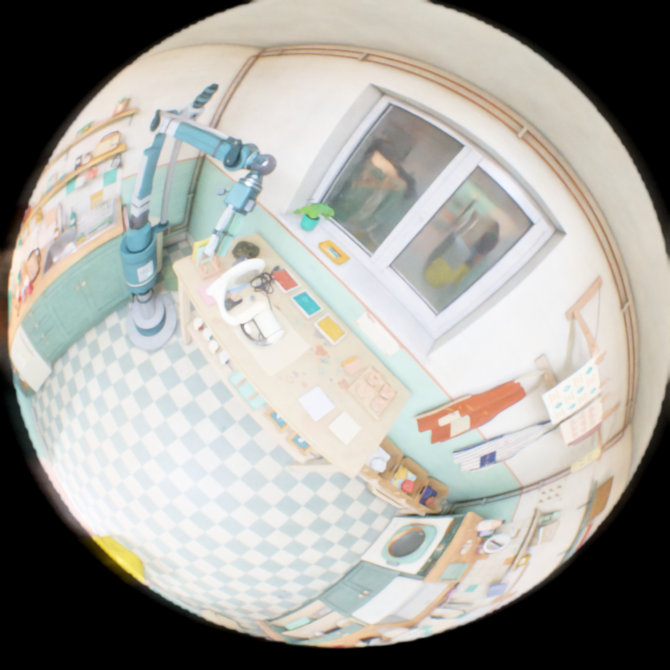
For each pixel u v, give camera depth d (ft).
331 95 2.412
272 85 2.631
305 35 0.987
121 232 2.840
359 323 4.341
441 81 1.425
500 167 2.197
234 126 3.708
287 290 4.245
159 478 2.906
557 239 1.891
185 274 3.359
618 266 0.933
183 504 2.829
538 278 2.221
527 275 2.357
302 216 4.092
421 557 2.509
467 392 3.633
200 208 5.869
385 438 5.143
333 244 4.280
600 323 1.552
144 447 3.159
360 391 3.723
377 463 4.773
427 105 1.874
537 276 2.222
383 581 2.071
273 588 1.821
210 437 4.434
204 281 3.502
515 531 1.933
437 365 3.790
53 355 1.531
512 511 2.859
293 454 4.388
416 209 3.403
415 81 1.639
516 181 2.148
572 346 2.078
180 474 3.363
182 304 4.111
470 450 3.929
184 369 5.012
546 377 2.326
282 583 2.120
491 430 3.586
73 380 2.254
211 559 1.901
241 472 4.289
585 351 1.885
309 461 4.258
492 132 1.608
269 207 4.318
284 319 3.915
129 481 2.174
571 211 1.407
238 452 4.583
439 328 4.020
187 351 5.312
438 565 1.846
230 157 1.690
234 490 3.878
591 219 1.160
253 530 3.301
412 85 1.721
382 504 5.212
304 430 3.019
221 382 5.412
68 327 2.216
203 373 5.265
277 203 4.162
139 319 4.389
